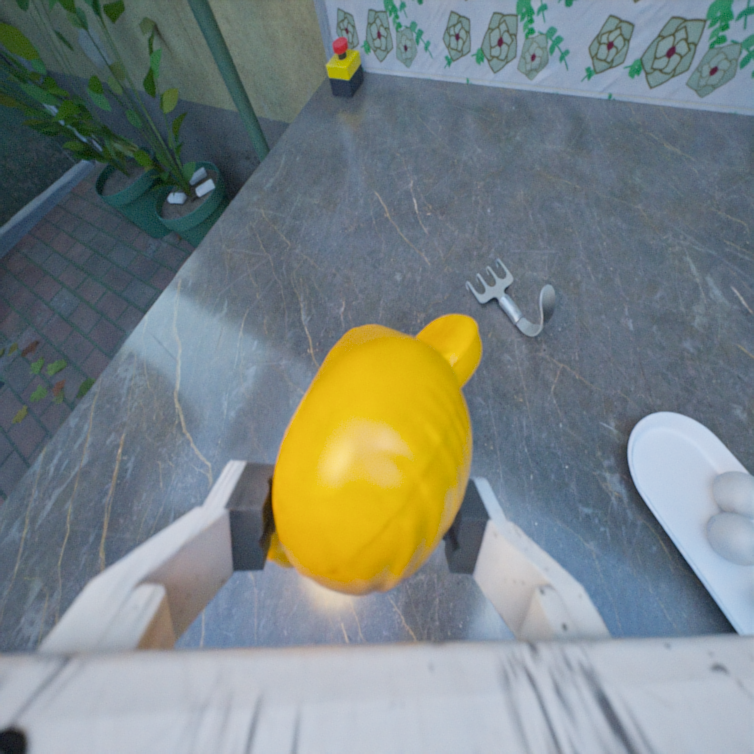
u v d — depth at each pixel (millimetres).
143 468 434
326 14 727
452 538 87
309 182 635
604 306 414
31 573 400
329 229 567
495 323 431
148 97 1586
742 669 50
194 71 1270
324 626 323
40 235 2143
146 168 1275
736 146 484
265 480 79
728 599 275
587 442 350
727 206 443
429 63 692
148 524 400
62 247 2036
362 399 64
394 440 60
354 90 738
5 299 1911
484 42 615
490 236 496
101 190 1706
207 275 574
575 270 444
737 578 279
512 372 399
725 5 443
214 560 69
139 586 53
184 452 433
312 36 903
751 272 398
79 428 482
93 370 1543
